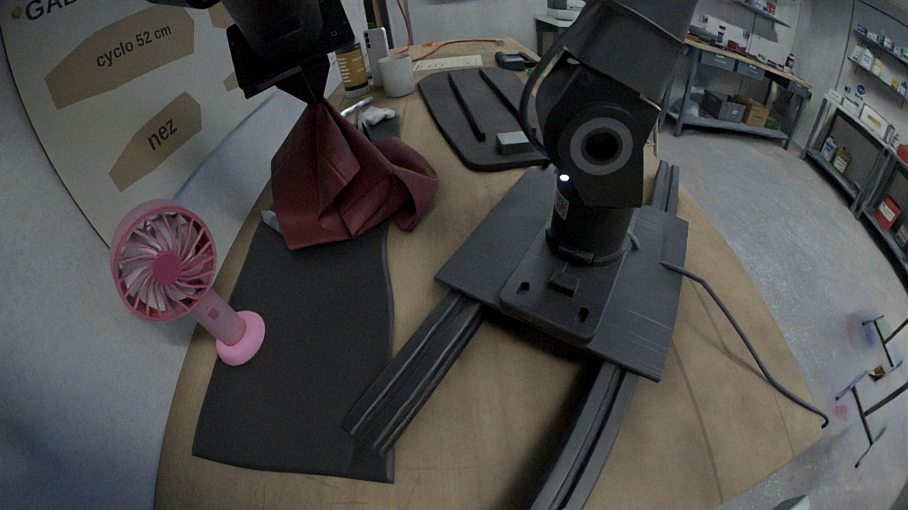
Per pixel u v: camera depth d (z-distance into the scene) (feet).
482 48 3.294
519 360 0.809
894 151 2.635
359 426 0.634
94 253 0.526
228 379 0.816
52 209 0.357
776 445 0.505
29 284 0.280
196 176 1.020
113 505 0.366
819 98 5.851
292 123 1.906
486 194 1.275
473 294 0.807
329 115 0.996
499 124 1.624
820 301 3.571
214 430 0.703
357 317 0.938
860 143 4.474
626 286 0.775
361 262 1.075
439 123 1.700
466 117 1.721
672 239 0.867
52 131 0.301
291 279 1.068
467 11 6.679
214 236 1.146
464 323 0.778
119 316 0.612
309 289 1.028
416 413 0.725
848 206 5.262
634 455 0.606
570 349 0.812
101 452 0.410
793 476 2.049
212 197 1.133
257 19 0.436
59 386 0.334
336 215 1.181
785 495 1.939
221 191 1.197
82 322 0.461
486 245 0.914
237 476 0.622
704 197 5.684
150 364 0.712
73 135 0.384
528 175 1.129
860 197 4.548
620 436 0.643
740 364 0.689
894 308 2.724
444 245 1.106
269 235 1.254
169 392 0.770
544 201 1.023
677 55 0.389
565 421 0.690
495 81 2.171
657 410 0.666
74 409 0.365
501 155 1.397
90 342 0.481
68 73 0.292
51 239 0.360
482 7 6.603
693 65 5.840
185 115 0.888
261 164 1.542
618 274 0.765
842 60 3.826
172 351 0.829
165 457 0.627
